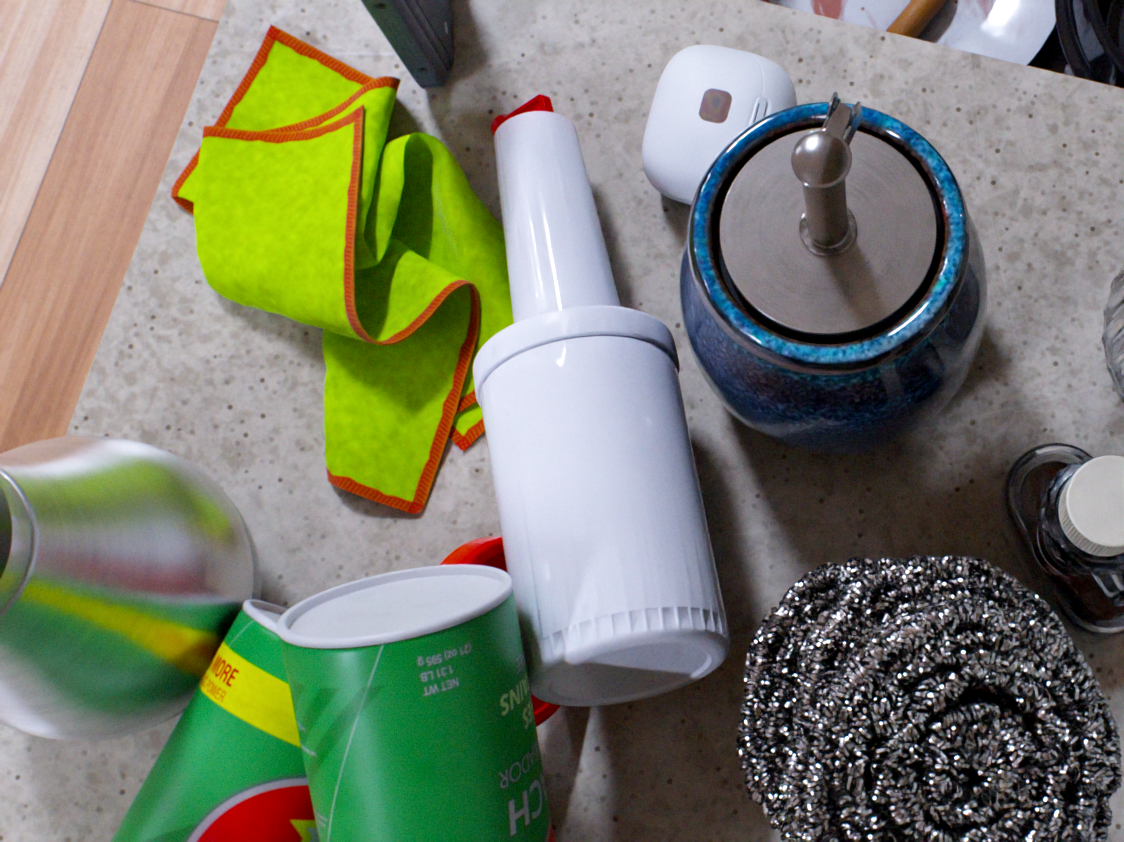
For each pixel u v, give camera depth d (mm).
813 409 508
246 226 585
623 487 498
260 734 494
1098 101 611
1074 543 471
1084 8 722
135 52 1549
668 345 539
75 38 1552
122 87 1542
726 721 565
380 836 452
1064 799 447
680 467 516
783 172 485
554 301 538
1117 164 606
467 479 583
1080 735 452
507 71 615
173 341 594
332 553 577
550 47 617
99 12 1557
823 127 428
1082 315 594
